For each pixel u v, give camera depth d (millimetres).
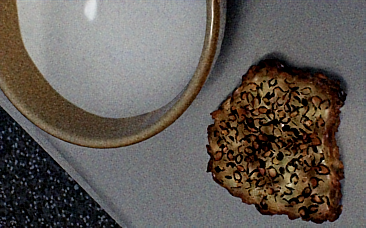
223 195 343
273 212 311
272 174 305
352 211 316
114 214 377
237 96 307
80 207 392
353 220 317
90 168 374
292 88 295
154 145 353
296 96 294
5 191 413
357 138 308
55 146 380
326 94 290
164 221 361
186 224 356
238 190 314
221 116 312
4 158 408
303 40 308
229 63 326
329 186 295
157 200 360
